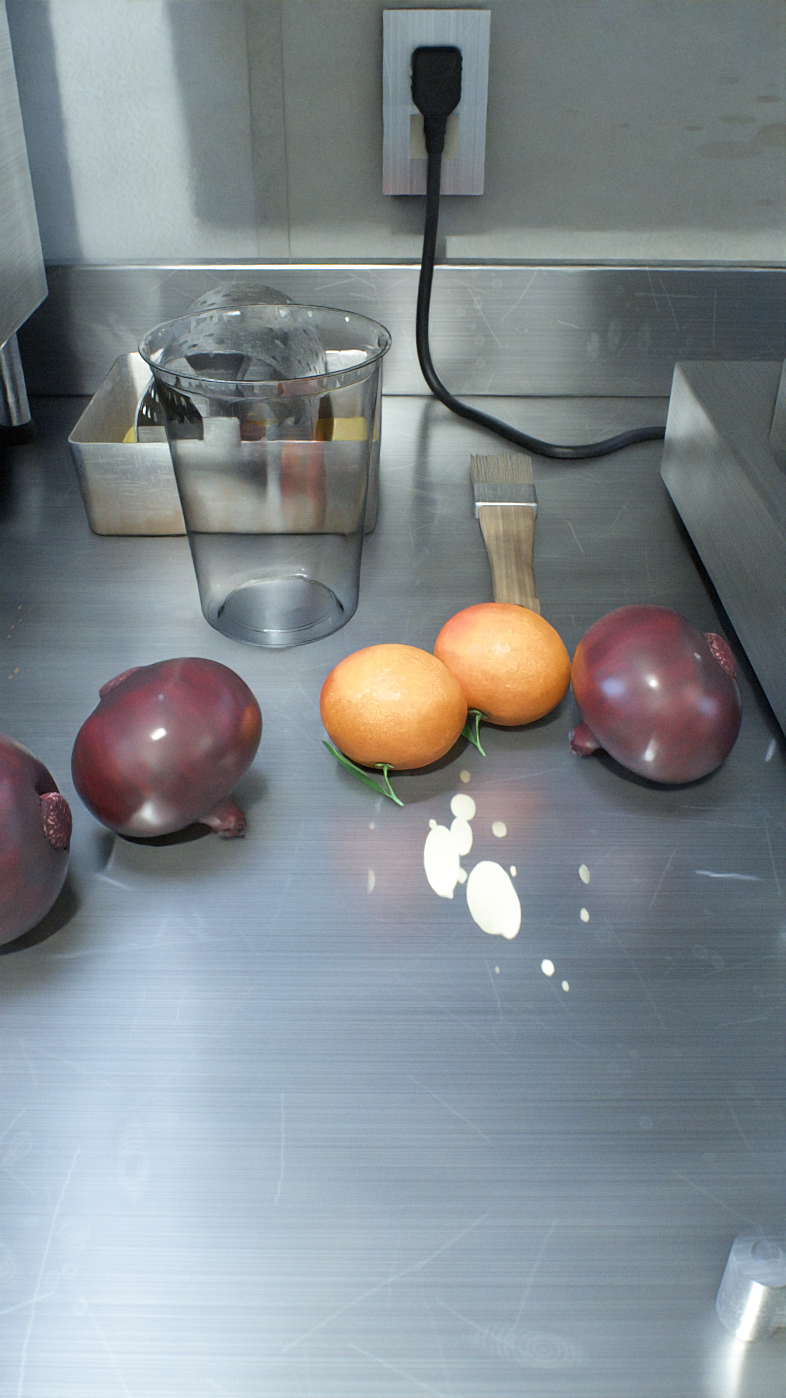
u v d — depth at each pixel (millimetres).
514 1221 329
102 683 559
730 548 572
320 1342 300
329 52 791
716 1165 343
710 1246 322
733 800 485
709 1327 303
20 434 803
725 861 454
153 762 418
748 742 519
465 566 657
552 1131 354
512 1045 381
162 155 829
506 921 427
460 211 850
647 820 475
